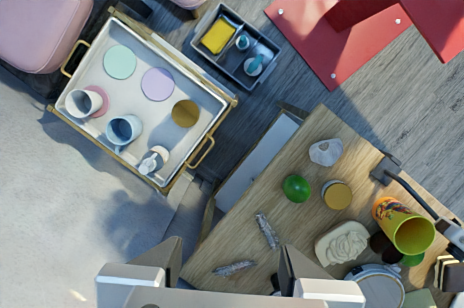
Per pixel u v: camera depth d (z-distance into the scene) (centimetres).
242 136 143.0
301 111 84.7
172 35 134.5
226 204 122.9
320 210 70.1
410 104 137.0
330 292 11.2
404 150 141.5
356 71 134.9
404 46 131.8
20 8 85.2
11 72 98.0
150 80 86.2
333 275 73.5
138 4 116.1
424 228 60.1
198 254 73.6
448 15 56.8
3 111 83.8
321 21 129.8
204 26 123.9
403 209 60.4
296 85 137.2
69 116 86.6
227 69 136.5
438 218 61.1
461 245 54.8
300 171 68.3
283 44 133.7
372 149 66.7
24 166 71.4
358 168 67.7
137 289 10.1
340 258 66.8
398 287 69.1
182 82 86.6
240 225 71.6
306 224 70.9
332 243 67.6
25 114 90.4
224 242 72.6
